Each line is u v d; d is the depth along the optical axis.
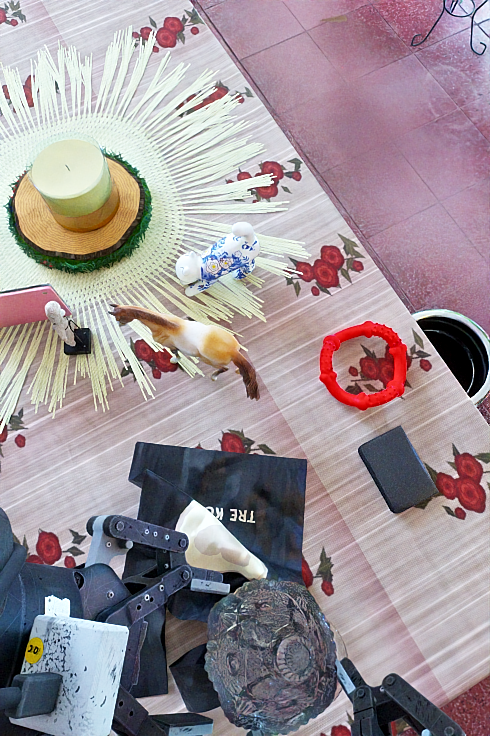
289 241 0.903
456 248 1.754
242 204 0.928
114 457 0.795
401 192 1.825
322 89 1.969
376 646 0.711
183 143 0.972
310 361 0.837
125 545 0.292
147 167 0.955
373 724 0.280
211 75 1.019
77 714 0.180
